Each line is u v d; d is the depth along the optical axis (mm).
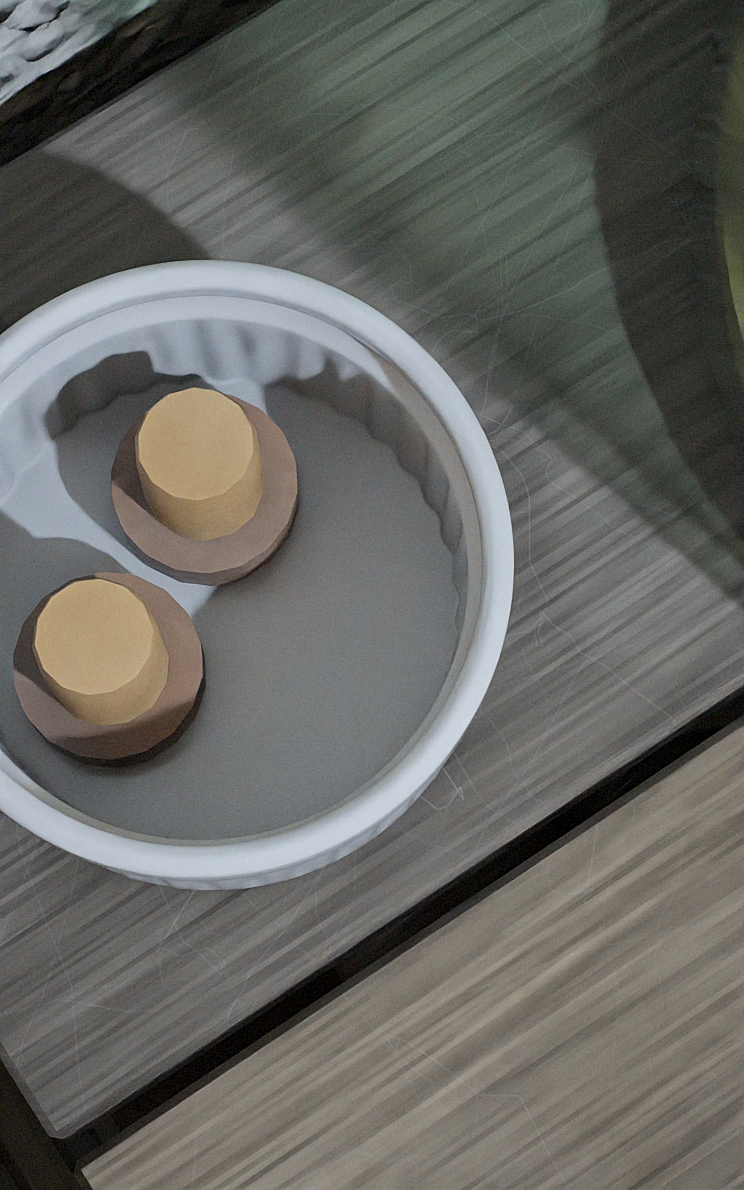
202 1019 409
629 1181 404
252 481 391
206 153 439
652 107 441
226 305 392
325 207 437
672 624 422
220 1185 403
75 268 434
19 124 469
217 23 485
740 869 414
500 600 375
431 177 438
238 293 387
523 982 410
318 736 410
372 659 413
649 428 429
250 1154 404
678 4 444
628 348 432
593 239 436
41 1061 407
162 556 405
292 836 368
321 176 438
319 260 435
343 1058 407
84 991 409
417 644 413
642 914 412
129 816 407
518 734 418
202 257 435
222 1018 409
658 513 426
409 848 414
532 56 442
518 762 417
